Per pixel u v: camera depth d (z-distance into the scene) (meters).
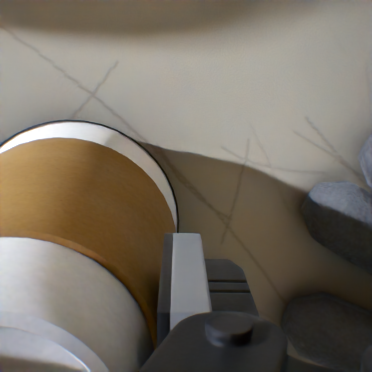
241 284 0.080
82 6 0.163
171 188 0.161
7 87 0.166
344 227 0.168
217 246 0.182
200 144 0.175
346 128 0.178
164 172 0.160
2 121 0.168
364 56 0.174
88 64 0.167
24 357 0.070
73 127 0.150
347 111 0.177
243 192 0.179
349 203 0.167
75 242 0.083
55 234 0.083
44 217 0.088
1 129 0.169
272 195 0.180
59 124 0.153
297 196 0.181
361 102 0.177
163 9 0.166
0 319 0.068
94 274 0.081
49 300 0.070
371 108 0.177
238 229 0.182
